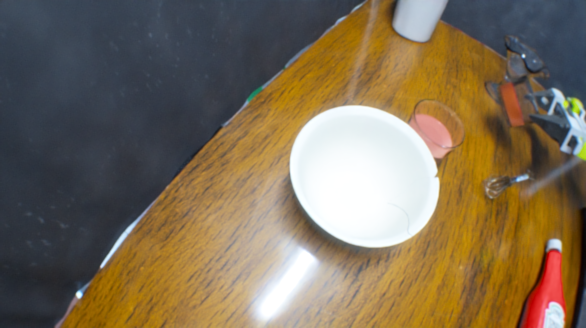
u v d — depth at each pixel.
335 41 0.457
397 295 0.237
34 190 0.137
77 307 0.215
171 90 0.232
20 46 0.083
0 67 0.077
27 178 0.128
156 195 0.291
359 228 0.256
